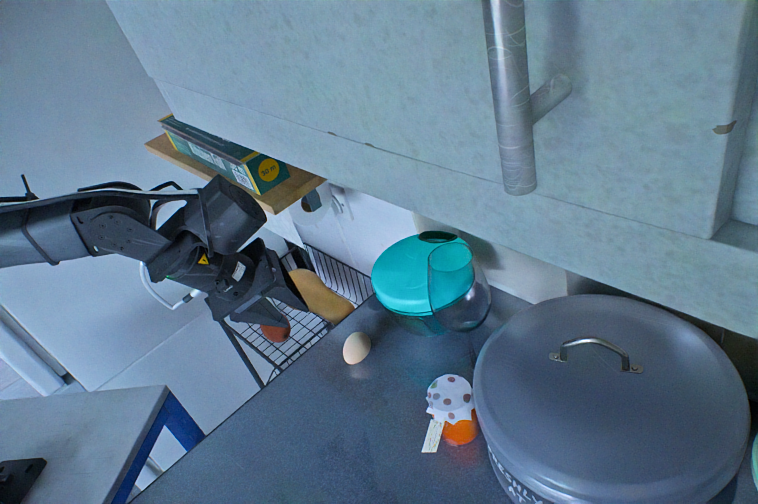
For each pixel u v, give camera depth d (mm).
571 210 286
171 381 1399
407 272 865
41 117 1044
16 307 1121
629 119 229
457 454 748
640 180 242
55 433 936
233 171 902
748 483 648
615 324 667
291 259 1518
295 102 416
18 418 985
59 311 1173
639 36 208
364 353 893
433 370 861
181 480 832
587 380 617
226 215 629
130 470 866
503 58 206
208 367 1457
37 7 995
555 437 588
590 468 564
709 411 577
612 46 217
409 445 776
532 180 239
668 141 223
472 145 303
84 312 1205
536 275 872
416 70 301
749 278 240
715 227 236
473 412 731
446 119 306
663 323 664
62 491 846
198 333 1402
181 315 1354
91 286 1195
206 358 1443
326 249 1463
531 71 249
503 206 321
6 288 1099
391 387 857
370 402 846
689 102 209
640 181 243
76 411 962
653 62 210
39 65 1020
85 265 1174
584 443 575
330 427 831
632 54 213
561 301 733
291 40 371
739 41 189
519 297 931
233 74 463
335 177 450
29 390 2510
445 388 735
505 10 195
